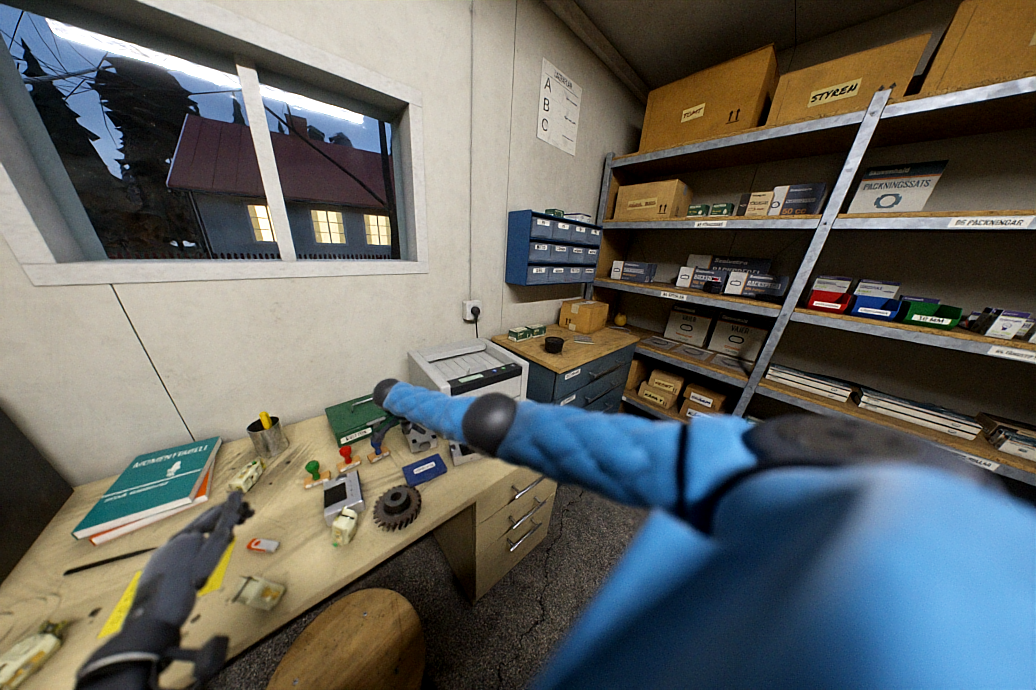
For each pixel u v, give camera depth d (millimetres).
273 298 722
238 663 768
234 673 747
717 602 96
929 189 852
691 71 1296
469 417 333
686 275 1469
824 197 1109
